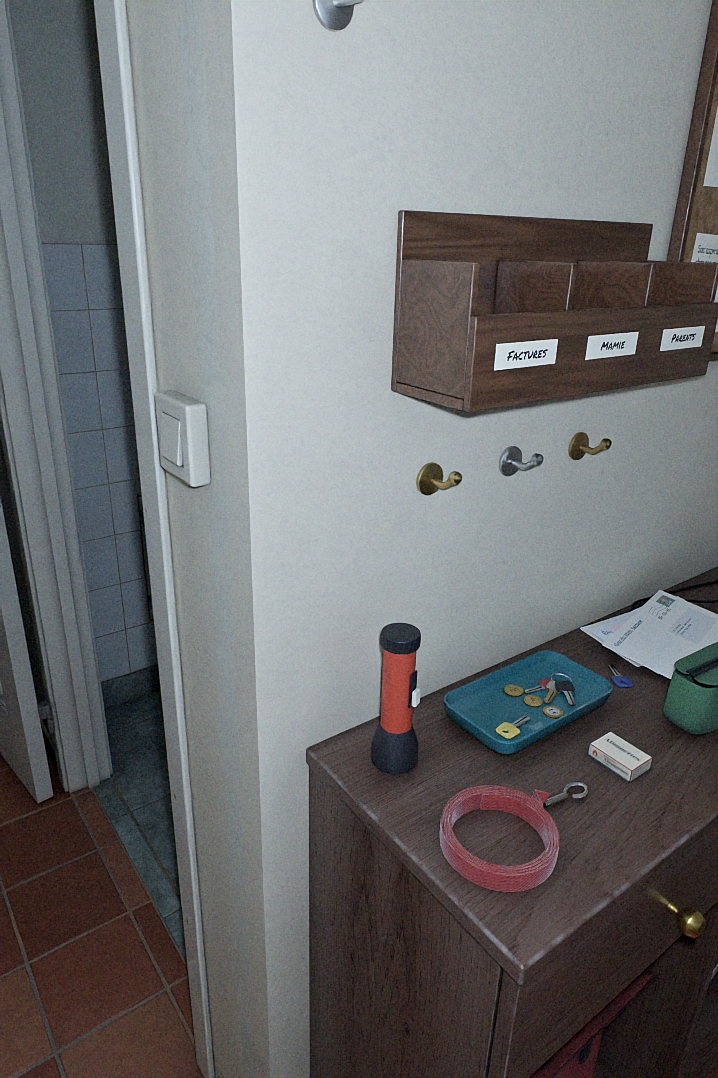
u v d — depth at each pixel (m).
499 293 0.717
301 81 0.546
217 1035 1.133
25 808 1.783
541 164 0.717
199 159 0.583
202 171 0.583
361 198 0.609
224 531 0.699
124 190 0.693
